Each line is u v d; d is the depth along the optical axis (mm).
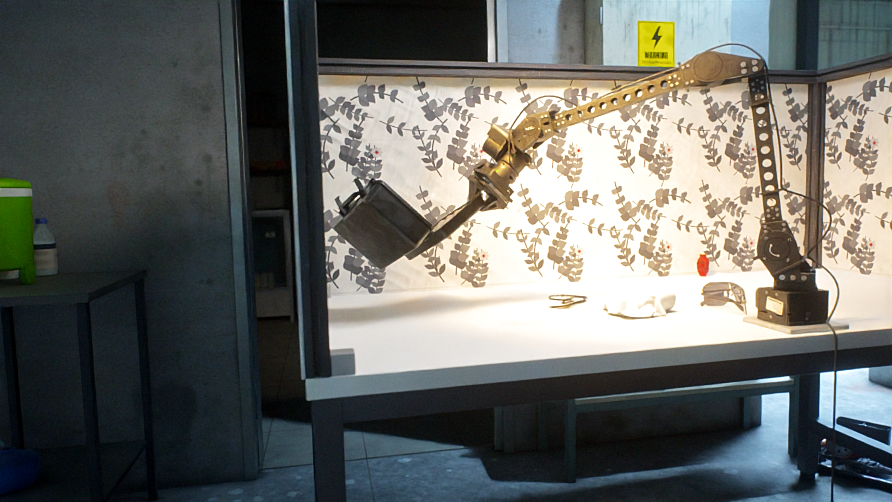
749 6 2582
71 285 1774
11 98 2082
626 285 1912
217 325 2268
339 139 1814
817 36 6671
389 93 1836
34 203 2120
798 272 1249
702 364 1173
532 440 2544
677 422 2668
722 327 1296
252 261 2384
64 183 2133
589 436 2592
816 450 2220
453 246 1916
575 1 2435
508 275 1964
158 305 2223
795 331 1218
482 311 1542
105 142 2148
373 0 5555
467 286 1936
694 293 1732
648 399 2278
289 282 5303
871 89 1968
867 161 1993
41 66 2092
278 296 5299
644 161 2042
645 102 2026
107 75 2133
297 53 956
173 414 2262
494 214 1938
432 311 1559
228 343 2280
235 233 2249
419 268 1897
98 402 2209
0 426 2153
